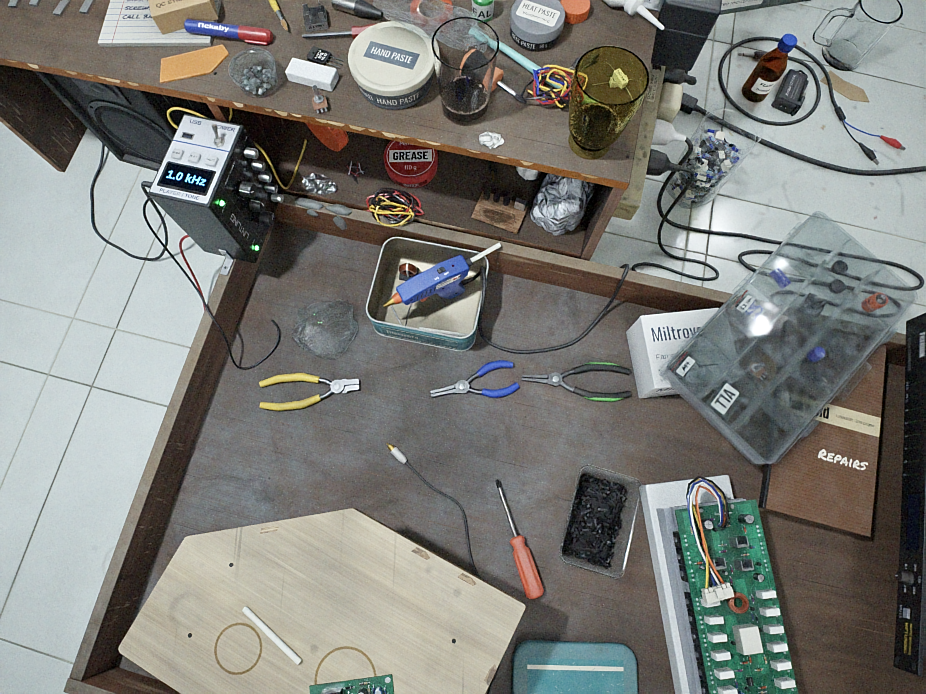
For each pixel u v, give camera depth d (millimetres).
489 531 874
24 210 1075
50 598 881
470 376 936
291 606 662
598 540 863
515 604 662
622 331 963
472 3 750
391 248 957
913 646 718
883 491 887
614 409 926
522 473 898
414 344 958
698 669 751
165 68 747
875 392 849
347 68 748
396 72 694
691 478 895
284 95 737
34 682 847
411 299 884
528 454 907
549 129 721
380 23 714
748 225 1060
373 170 956
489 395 923
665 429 917
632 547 867
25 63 759
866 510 801
